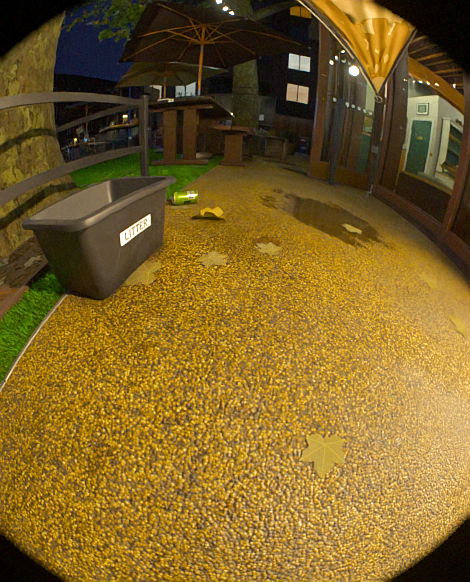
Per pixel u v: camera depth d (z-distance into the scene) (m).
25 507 0.096
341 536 0.125
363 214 1.145
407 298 0.512
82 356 0.329
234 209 0.919
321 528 0.143
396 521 0.114
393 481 0.171
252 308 0.452
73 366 0.310
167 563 0.104
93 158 0.659
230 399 0.301
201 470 0.217
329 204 1.183
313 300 0.481
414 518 0.103
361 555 0.088
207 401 0.297
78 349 0.339
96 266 0.379
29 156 0.535
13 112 0.344
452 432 0.197
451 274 0.698
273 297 0.482
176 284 0.499
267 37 1.360
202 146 3.159
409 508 0.123
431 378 0.303
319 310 0.457
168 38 1.432
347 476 0.198
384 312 0.460
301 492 0.190
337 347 0.380
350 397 0.298
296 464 0.223
